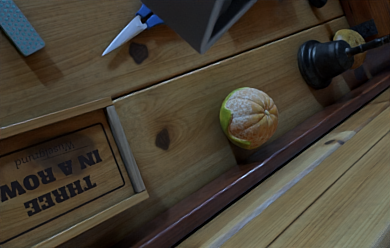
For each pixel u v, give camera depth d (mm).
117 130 309
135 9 394
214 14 52
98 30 363
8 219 255
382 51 733
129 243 320
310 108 556
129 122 368
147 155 374
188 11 56
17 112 306
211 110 436
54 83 329
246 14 502
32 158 271
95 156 300
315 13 607
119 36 371
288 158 431
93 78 352
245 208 345
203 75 437
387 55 744
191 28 59
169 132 395
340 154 388
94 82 352
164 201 378
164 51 408
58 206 276
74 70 342
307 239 245
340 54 519
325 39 613
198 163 412
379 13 621
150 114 384
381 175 296
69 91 336
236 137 406
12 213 257
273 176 405
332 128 508
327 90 592
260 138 404
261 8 523
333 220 256
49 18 336
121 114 364
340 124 511
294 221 279
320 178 344
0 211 253
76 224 278
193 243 314
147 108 383
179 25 62
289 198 327
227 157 439
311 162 399
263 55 510
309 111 553
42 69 324
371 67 694
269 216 306
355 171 326
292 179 372
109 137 310
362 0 634
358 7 643
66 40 342
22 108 309
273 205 326
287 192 343
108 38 369
